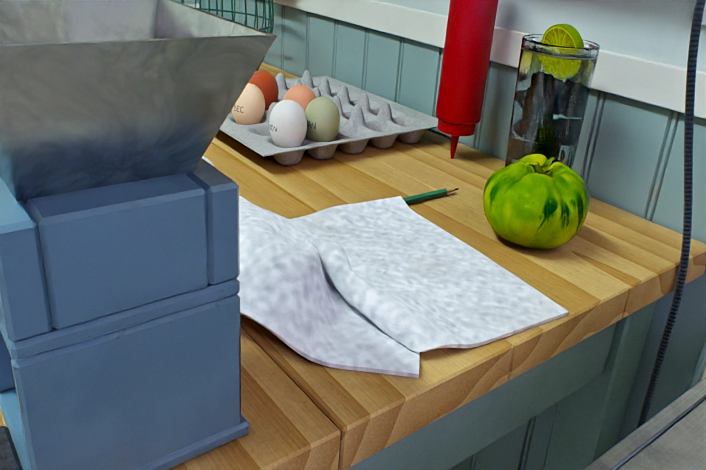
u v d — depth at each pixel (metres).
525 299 0.486
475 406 0.513
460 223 0.613
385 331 0.426
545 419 0.826
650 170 0.649
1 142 0.224
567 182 0.545
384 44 0.938
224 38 0.243
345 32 1.006
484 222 0.619
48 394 0.260
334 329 0.427
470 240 0.580
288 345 0.397
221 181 0.282
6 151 0.228
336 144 0.727
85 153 0.248
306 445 0.338
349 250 0.537
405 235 0.571
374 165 0.743
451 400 0.410
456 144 0.777
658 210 0.650
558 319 0.470
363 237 0.561
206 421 0.319
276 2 1.136
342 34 1.013
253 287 0.413
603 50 0.660
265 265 0.421
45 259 0.241
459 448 0.520
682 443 0.357
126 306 0.268
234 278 0.300
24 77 0.210
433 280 0.502
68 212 0.242
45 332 0.251
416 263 0.525
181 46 0.235
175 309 0.284
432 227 0.590
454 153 0.783
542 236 0.541
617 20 0.647
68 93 0.223
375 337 0.426
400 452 0.467
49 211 0.241
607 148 0.683
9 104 0.214
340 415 0.360
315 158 0.746
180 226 0.271
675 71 0.603
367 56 0.977
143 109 0.247
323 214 0.583
